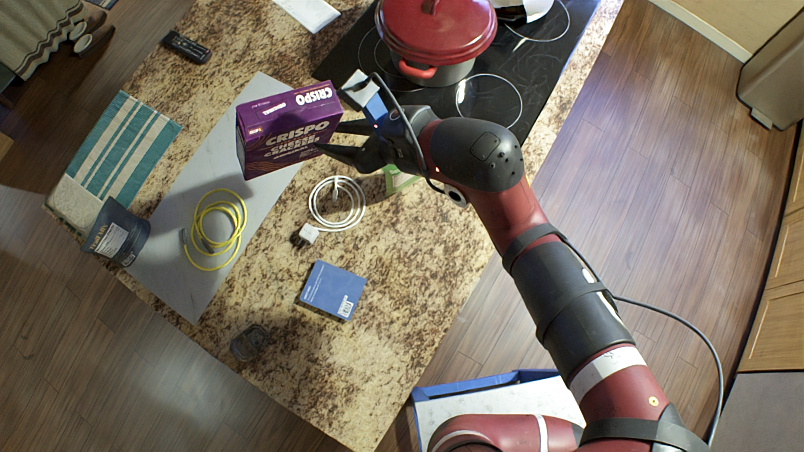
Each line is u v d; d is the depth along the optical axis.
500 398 1.115
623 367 0.460
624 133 2.145
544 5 1.159
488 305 1.943
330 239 1.061
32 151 2.132
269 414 1.828
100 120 1.141
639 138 2.140
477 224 1.071
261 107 0.716
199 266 1.039
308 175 1.099
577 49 1.195
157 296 1.024
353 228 1.068
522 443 0.735
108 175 1.100
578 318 0.516
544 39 1.195
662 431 0.388
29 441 1.751
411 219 1.073
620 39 2.291
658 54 2.274
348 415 0.967
